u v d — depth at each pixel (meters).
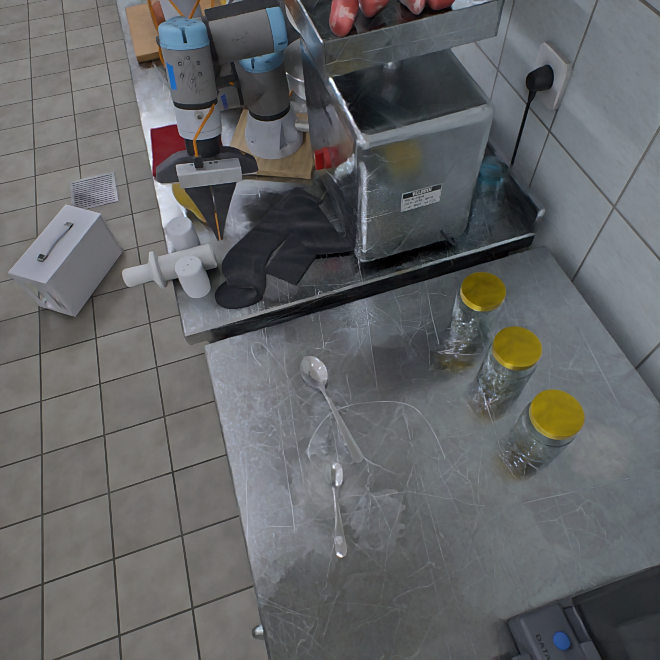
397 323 0.922
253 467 0.798
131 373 1.869
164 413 1.780
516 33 0.957
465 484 0.769
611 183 0.831
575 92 0.852
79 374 1.877
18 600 1.502
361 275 0.982
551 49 0.865
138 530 1.583
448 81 0.789
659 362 0.844
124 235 2.223
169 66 0.695
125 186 2.382
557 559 0.712
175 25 0.672
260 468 0.797
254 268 1.000
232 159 0.767
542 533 0.730
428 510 0.752
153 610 1.469
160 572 1.519
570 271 1.001
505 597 0.691
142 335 1.952
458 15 0.710
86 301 2.041
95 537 1.580
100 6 3.218
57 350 1.936
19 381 1.875
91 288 2.048
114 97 2.737
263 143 1.115
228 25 0.753
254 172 0.835
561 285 0.947
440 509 0.752
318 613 0.691
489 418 0.821
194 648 1.416
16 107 2.725
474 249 1.001
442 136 0.766
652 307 0.823
